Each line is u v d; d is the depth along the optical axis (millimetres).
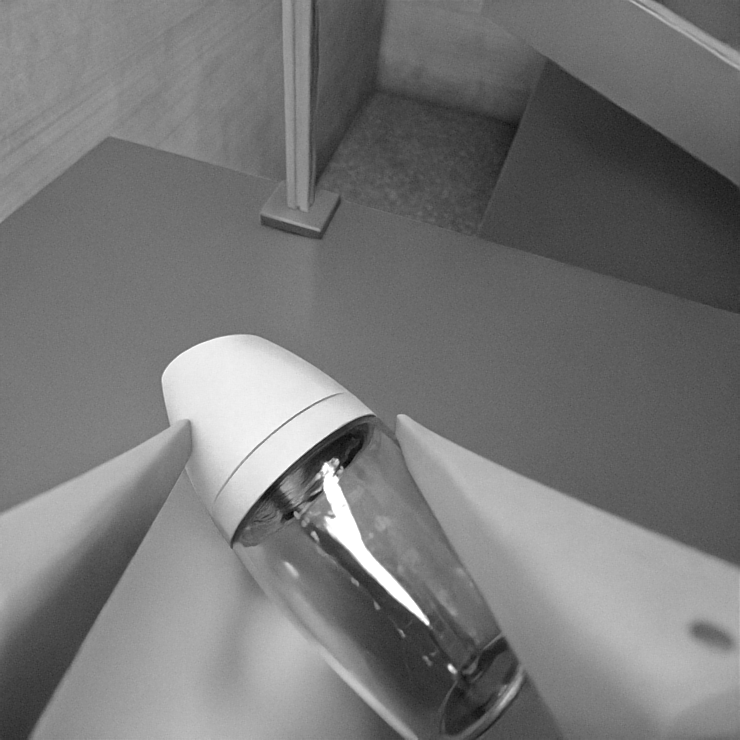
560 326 384
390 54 2044
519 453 311
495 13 775
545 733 223
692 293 1005
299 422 143
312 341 344
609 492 302
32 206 392
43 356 310
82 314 333
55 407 290
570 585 62
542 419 329
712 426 343
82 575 73
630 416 340
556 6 715
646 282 1056
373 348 347
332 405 152
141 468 105
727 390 366
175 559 248
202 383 156
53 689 64
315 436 141
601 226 1044
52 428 282
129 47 612
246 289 366
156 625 230
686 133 709
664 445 328
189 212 411
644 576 62
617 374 362
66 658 68
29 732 58
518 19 759
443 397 329
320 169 1687
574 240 1107
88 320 331
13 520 76
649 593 58
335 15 1362
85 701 209
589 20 699
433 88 2109
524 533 76
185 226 399
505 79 2001
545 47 759
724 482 317
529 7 738
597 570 64
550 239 1146
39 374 302
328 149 1713
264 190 441
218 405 149
